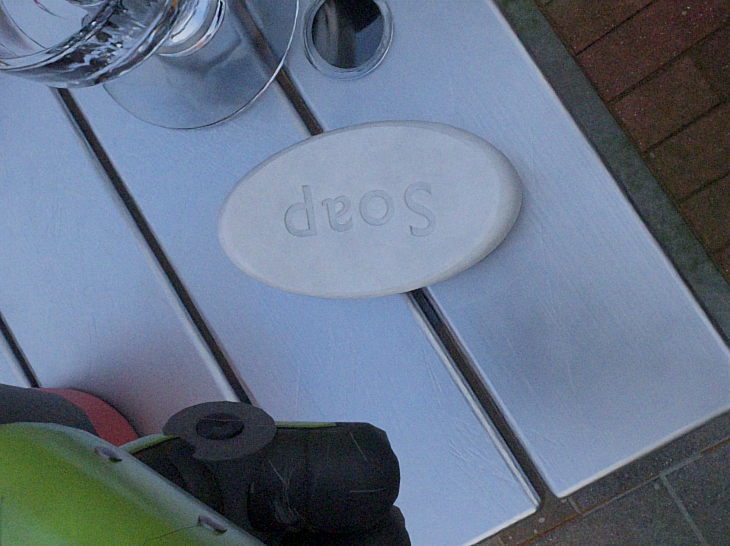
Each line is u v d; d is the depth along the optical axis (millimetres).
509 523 254
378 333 263
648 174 912
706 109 892
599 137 926
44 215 299
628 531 936
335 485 95
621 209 239
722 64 885
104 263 292
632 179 917
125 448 93
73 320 297
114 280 291
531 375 249
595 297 243
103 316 293
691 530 915
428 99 255
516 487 252
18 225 302
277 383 274
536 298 248
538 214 246
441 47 253
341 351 267
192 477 90
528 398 250
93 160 293
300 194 240
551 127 244
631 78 913
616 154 921
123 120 287
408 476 262
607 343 242
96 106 290
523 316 249
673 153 904
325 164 239
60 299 298
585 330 244
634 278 239
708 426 905
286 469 95
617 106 918
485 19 249
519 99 247
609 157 923
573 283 244
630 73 913
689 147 899
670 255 238
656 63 904
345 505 96
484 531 256
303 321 270
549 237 246
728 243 894
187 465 91
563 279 245
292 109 270
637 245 238
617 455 243
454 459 257
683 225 903
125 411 292
